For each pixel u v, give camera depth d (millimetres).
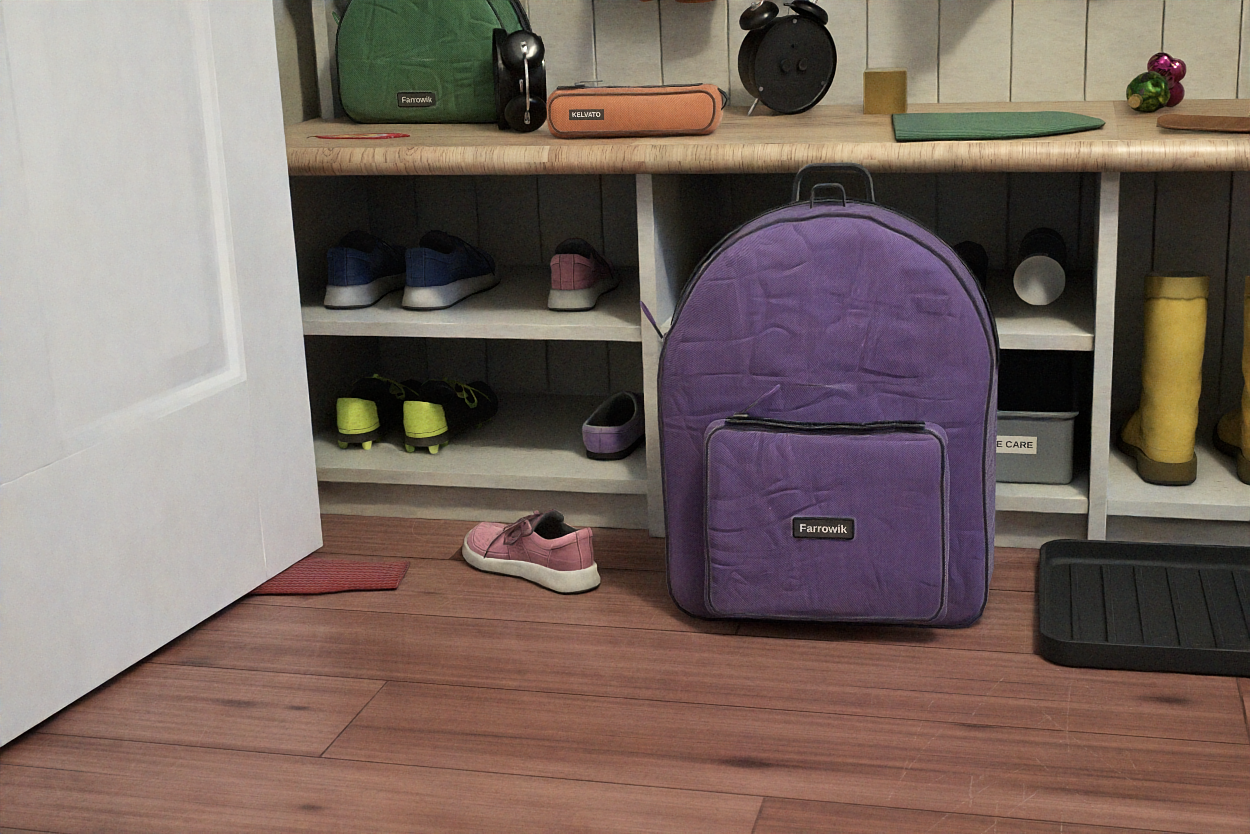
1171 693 1539
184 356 1714
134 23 1608
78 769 1481
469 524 2058
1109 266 1775
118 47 1589
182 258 1699
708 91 1872
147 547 1674
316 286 2200
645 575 1873
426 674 1644
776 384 1638
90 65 1555
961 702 1539
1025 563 1862
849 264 1603
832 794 1386
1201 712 1501
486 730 1523
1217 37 2025
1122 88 2068
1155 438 1878
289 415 1889
